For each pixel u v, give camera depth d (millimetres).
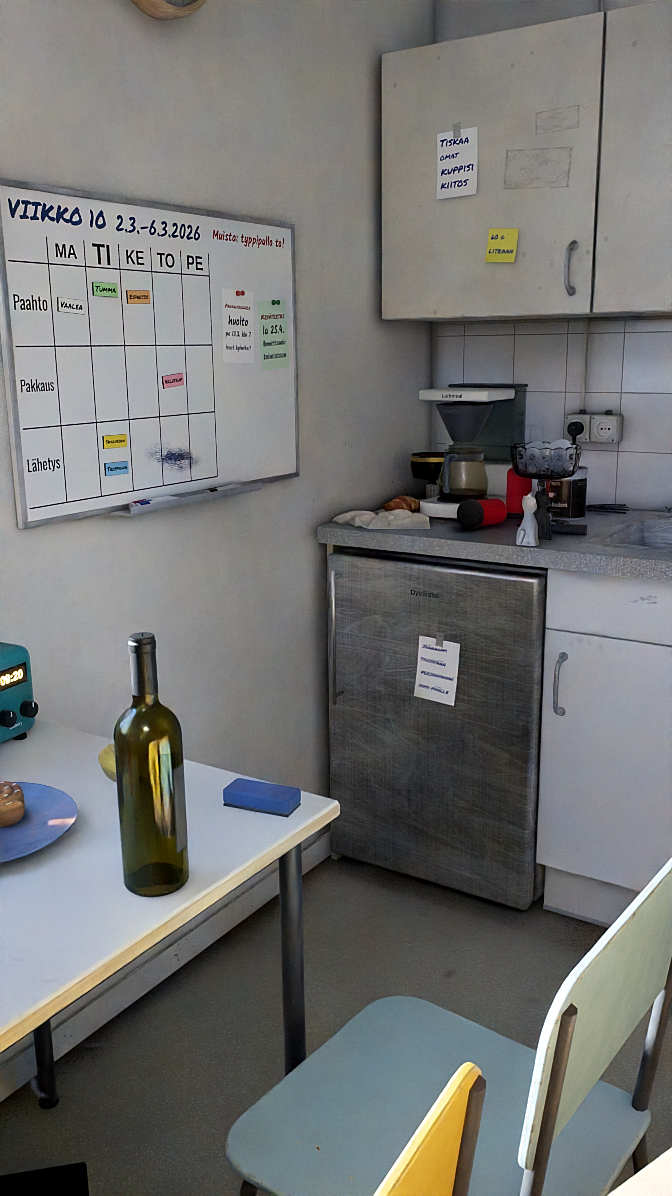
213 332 2077
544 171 2294
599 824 2275
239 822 1333
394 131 2471
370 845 2597
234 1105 1845
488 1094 1224
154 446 1974
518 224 2352
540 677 2273
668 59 2107
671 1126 1781
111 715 1985
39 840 1268
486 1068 1268
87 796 1417
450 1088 723
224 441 2149
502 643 2268
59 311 1735
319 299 2398
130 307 1876
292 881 1392
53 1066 1837
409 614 2386
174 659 2121
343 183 2422
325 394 2468
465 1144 764
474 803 2397
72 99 1723
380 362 2663
